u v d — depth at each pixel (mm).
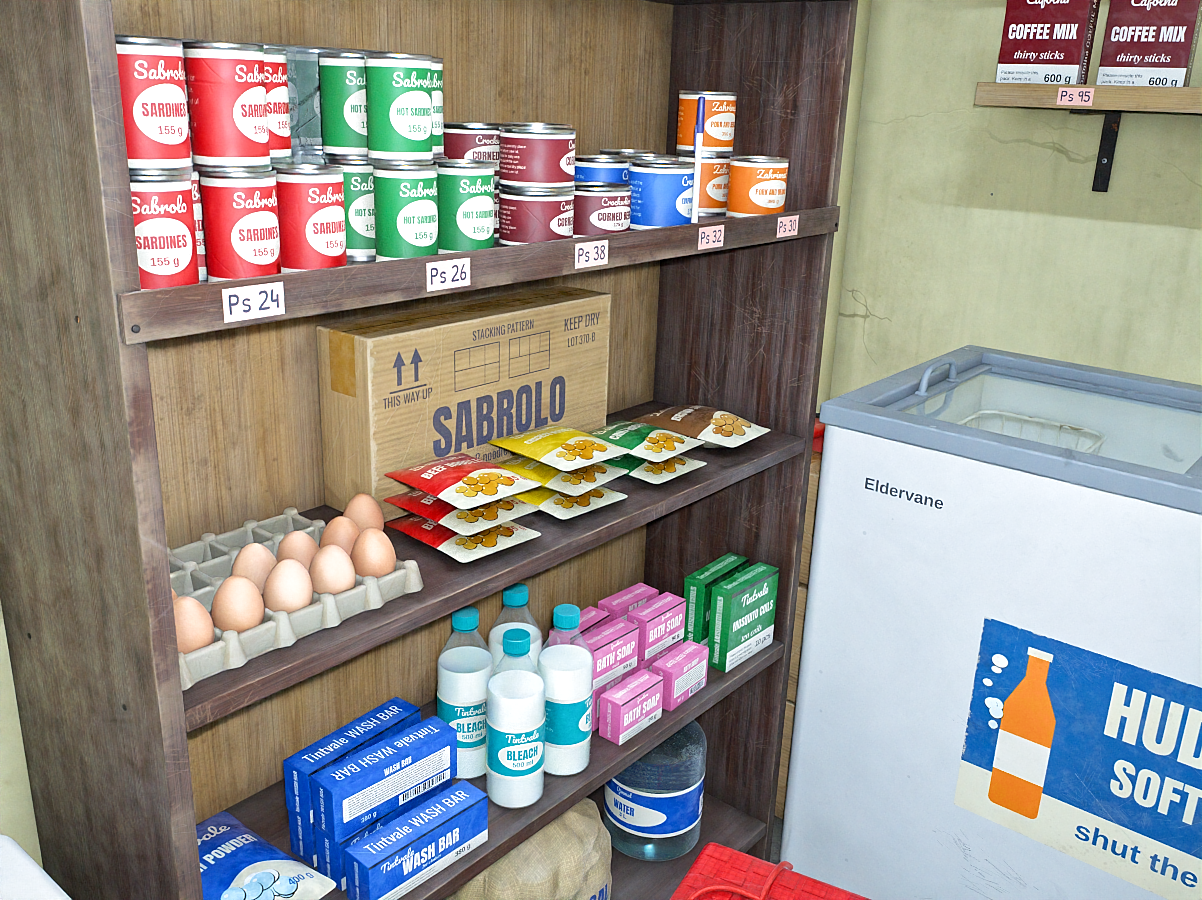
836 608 1579
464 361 1216
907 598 1499
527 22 1298
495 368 1258
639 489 1305
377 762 1110
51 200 725
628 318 1589
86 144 676
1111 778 1367
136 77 703
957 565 1439
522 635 1193
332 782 1076
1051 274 1850
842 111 1385
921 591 1482
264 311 781
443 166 945
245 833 1069
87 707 888
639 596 1495
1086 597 1336
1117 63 1606
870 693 1573
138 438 735
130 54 698
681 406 1511
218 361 1079
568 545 1146
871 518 1507
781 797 1932
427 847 1106
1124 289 1781
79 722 908
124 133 680
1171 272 1730
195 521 1100
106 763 889
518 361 1286
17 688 990
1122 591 1306
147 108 711
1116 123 1726
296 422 1170
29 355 805
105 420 747
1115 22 1595
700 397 1626
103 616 825
